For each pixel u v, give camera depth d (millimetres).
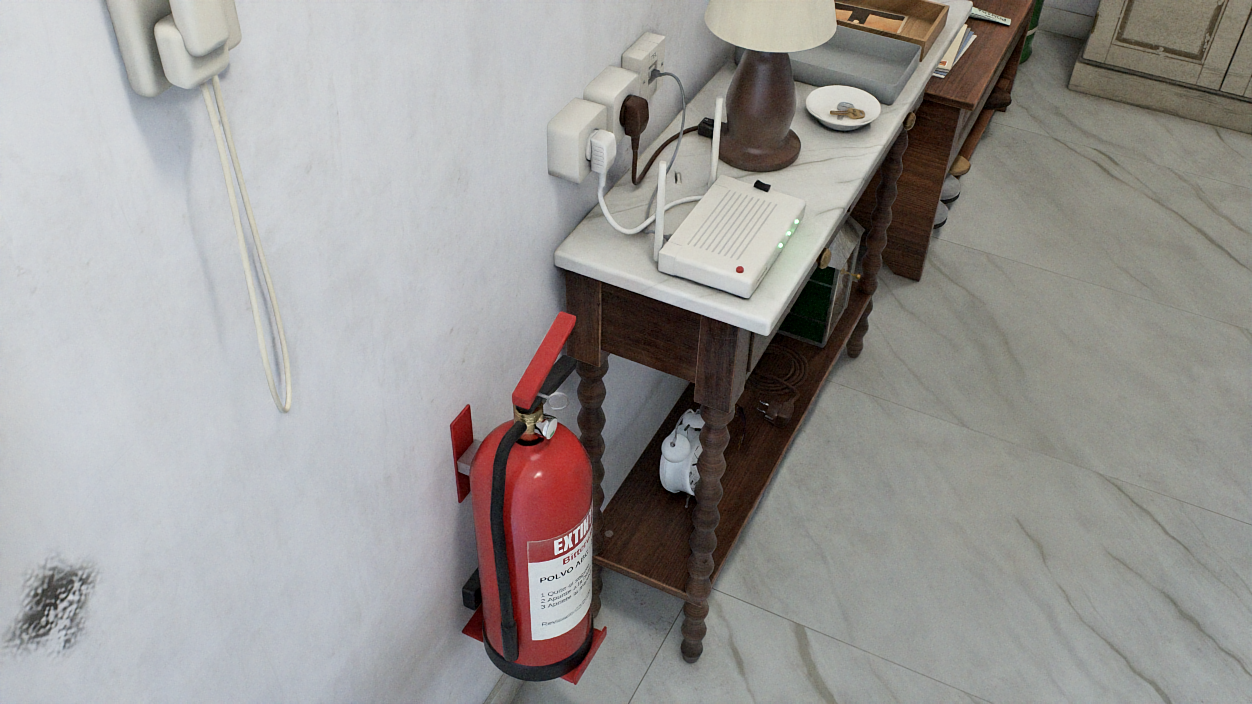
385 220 1123
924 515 2214
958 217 2925
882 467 2301
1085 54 3317
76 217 780
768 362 2246
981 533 2187
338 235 1061
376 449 1251
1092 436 2380
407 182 1137
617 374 1891
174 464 955
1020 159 3128
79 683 935
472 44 1164
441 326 1295
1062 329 2622
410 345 1246
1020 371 2517
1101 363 2543
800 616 2039
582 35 1380
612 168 1595
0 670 851
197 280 909
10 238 738
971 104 2394
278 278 1001
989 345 2575
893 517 2209
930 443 2352
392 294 1179
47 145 741
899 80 1732
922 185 2572
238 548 1076
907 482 2274
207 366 953
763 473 2037
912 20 1938
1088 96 3383
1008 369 2520
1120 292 2725
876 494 2249
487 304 1381
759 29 1448
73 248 787
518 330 1485
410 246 1181
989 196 2996
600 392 1657
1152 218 2947
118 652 967
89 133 768
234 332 970
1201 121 3294
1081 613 2061
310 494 1160
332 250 1060
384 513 1315
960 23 1956
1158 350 2580
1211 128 3274
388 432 1263
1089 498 2258
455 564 1543
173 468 955
